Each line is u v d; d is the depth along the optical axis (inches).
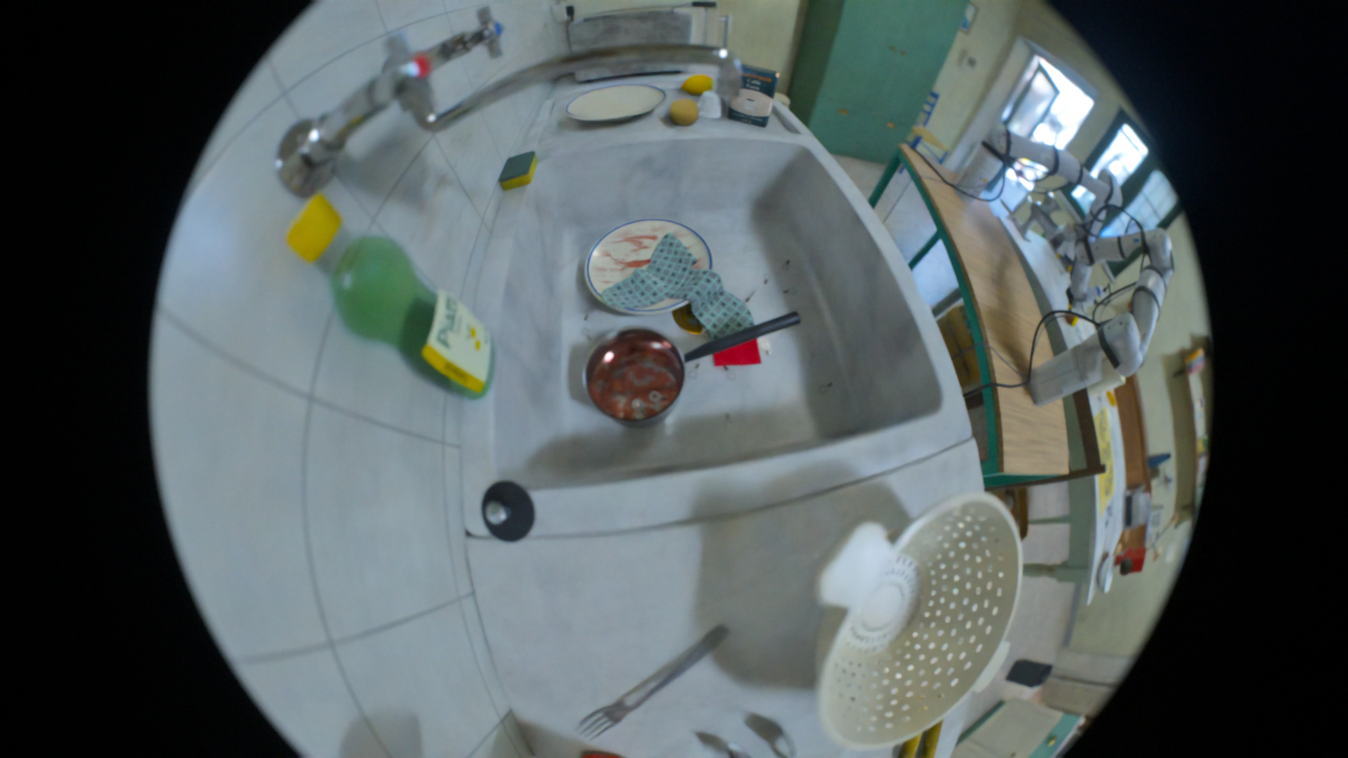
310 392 3.63
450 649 5.70
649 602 8.54
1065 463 13.11
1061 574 13.86
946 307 42.84
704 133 16.81
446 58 3.91
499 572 8.57
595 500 9.61
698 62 5.44
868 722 4.44
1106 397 15.18
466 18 5.03
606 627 8.16
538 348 15.74
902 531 5.92
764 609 8.45
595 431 17.30
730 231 22.40
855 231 15.24
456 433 10.18
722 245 21.91
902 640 7.36
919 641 6.87
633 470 16.26
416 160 6.76
